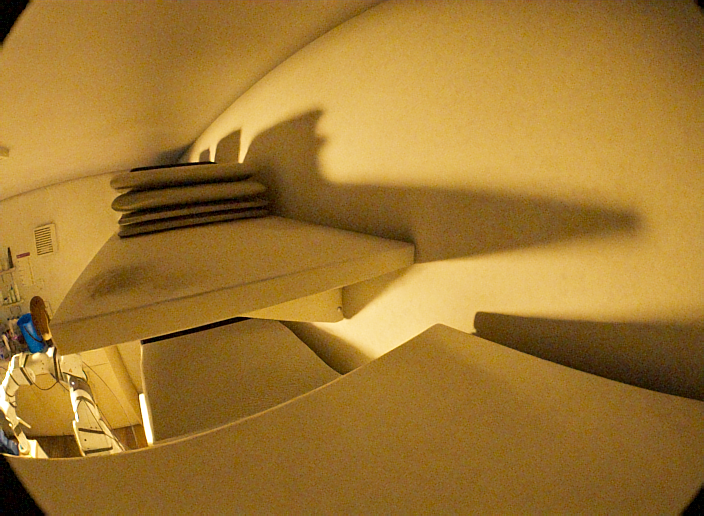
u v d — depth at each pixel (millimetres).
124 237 315
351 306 382
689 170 79
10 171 338
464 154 229
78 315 92
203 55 337
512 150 195
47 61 98
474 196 230
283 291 188
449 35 206
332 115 351
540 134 174
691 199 82
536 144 179
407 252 274
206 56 344
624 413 86
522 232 202
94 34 133
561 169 168
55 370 488
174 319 136
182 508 54
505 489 73
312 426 121
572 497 53
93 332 97
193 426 227
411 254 279
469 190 232
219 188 402
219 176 409
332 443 110
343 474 92
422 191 270
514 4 147
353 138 329
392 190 298
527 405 123
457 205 244
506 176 204
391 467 96
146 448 78
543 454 86
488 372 160
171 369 313
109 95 340
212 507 61
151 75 341
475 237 236
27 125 199
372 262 243
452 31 202
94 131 515
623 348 137
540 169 181
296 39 347
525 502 62
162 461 75
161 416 222
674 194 95
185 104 576
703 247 76
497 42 175
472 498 73
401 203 292
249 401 288
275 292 184
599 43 107
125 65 260
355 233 332
